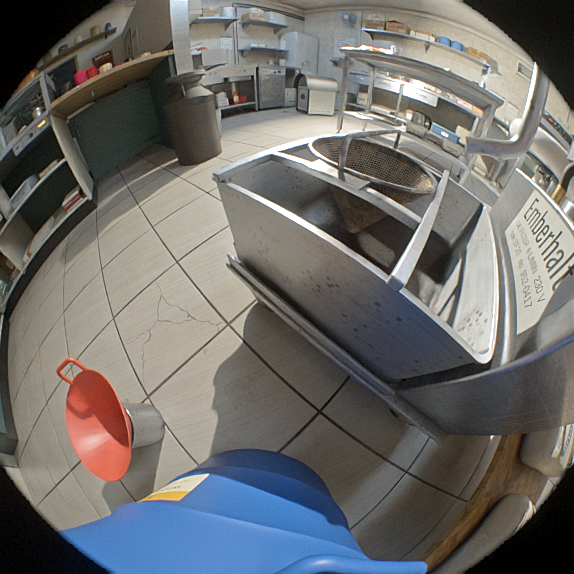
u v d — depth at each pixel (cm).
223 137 134.8
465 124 136.3
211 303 49.2
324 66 209.0
